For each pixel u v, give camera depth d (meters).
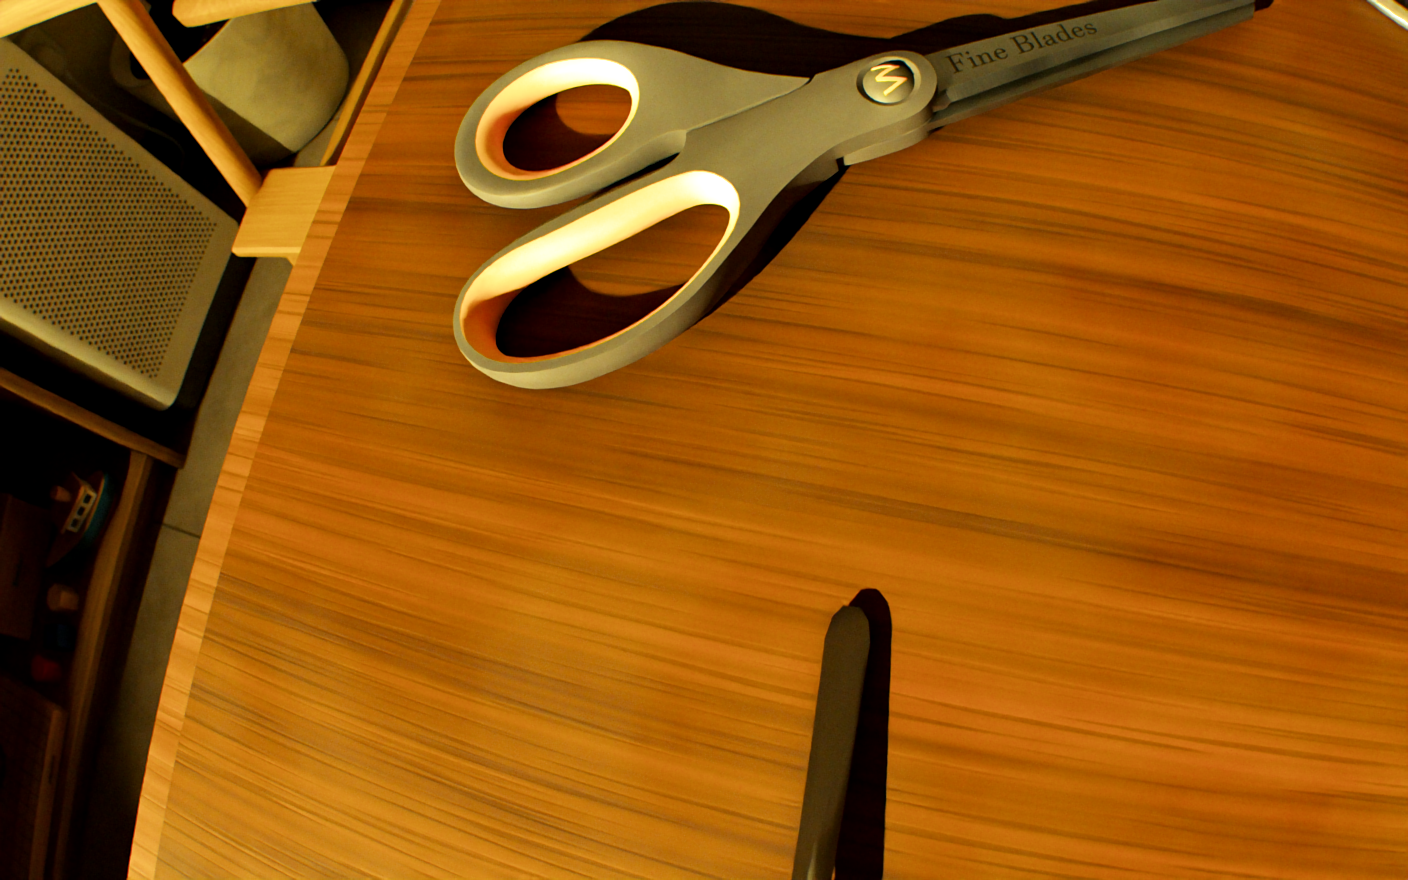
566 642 0.197
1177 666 0.165
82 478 1.133
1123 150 0.197
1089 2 0.210
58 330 0.934
